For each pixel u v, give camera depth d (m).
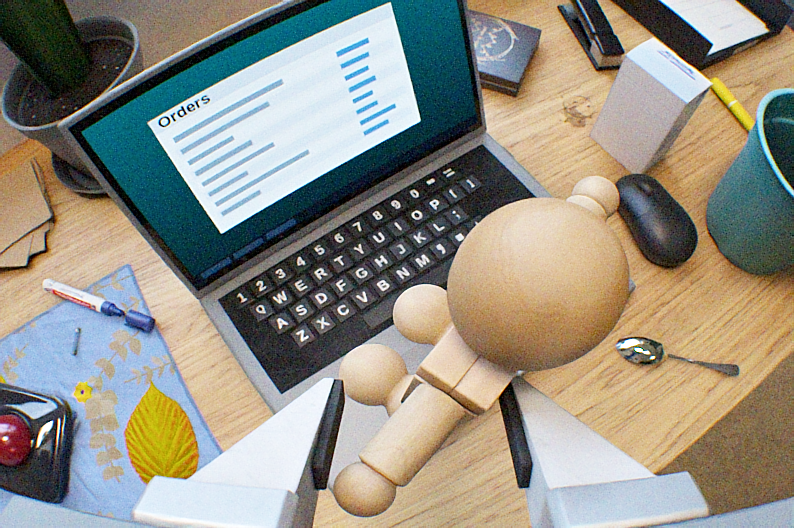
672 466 1.093
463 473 0.435
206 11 0.612
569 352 0.082
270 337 0.470
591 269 0.076
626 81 0.467
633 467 0.080
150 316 0.485
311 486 0.091
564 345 0.080
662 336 0.478
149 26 0.582
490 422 0.453
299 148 0.441
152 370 0.474
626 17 0.656
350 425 0.439
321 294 0.484
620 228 0.525
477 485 0.431
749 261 0.480
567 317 0.077
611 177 0.549
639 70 0.443
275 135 0.420
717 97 0.599
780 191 0.377
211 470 0.083
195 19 0.614
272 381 0.455
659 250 0.485
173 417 0.452
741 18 0.664
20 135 0.591
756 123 0.392
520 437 0.098
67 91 0.456
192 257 0.450
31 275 0.516
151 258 0.521
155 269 0.516
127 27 0.472
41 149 0.586
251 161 0.423
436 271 0.491
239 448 0.091
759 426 1.115
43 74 0.423
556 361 0.085
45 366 0.474
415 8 0.409
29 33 0.367
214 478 0.081
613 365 0.469
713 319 0.483
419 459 0.100
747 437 1.106
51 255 0.525
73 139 0.324
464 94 0.501
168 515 0.068
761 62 0.631
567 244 0.077
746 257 0.478
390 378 0.171
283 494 0.075
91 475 0.426
